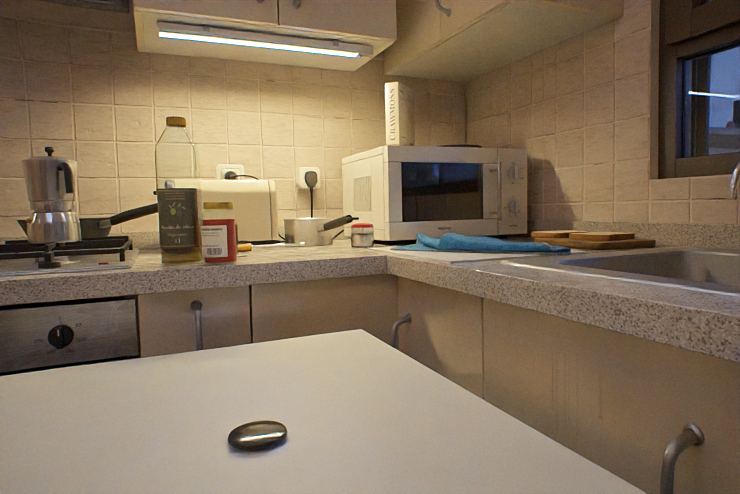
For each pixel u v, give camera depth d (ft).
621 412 1.919
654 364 1.779
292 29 4.136
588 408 2.068
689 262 3.124
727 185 3.349
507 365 2.535
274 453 1.538
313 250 4.005
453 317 2.973
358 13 4.293
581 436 2.110
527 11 3.869
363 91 5.503
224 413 1.853
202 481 1.385
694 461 1.664
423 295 3.295
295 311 3.361
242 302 3.215
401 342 3.635
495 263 2.792
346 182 5.114
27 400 2.032
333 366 2.369
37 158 3.176
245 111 5.009
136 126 4.613
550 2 3.703
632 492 1.285
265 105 5.079
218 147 4.916
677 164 3.761
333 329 3.479
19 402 2.014
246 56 4.816
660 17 3.823
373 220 4.527
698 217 3.541
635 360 1.851
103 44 4.465
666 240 3.699
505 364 2.549
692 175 3.660
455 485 1.339
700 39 3.561
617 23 4.063
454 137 6.012
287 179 5.213
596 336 2.011
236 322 3.207
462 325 2.889
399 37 5.201
